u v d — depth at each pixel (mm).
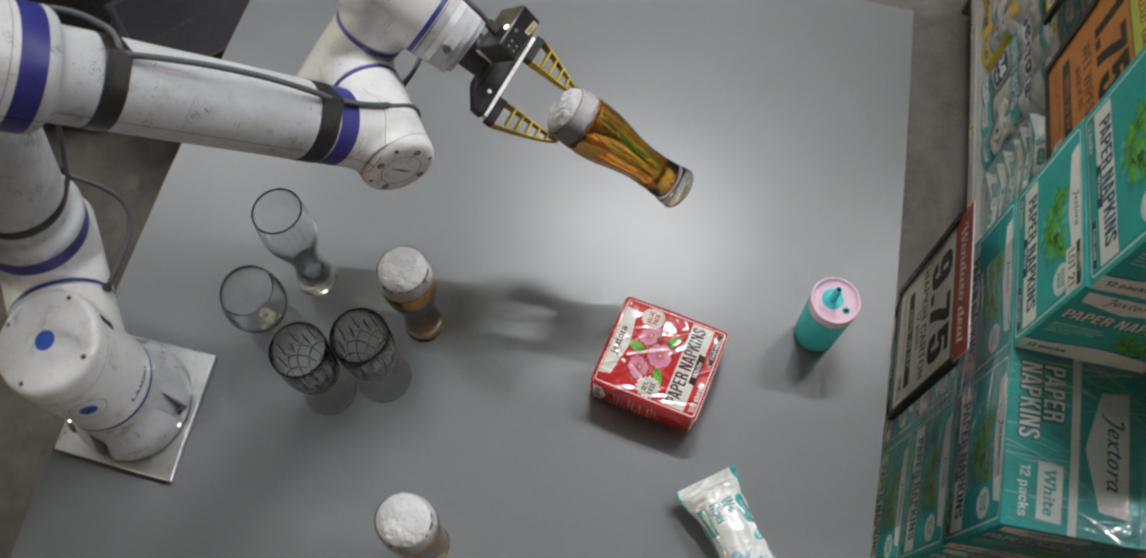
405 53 1706
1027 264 1479
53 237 1164
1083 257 1268
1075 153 1363
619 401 1390
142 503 1360
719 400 1432
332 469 1386
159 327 1480
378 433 1410
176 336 1474
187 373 1431
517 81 1678
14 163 1020
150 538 1338
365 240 1546
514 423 1417
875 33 1729
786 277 1517
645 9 1748
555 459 1394
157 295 1504
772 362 1457
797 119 1645
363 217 1564
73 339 1156
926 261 1852
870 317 1488
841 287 1366
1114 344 1379
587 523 1354
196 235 1550
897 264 1527
